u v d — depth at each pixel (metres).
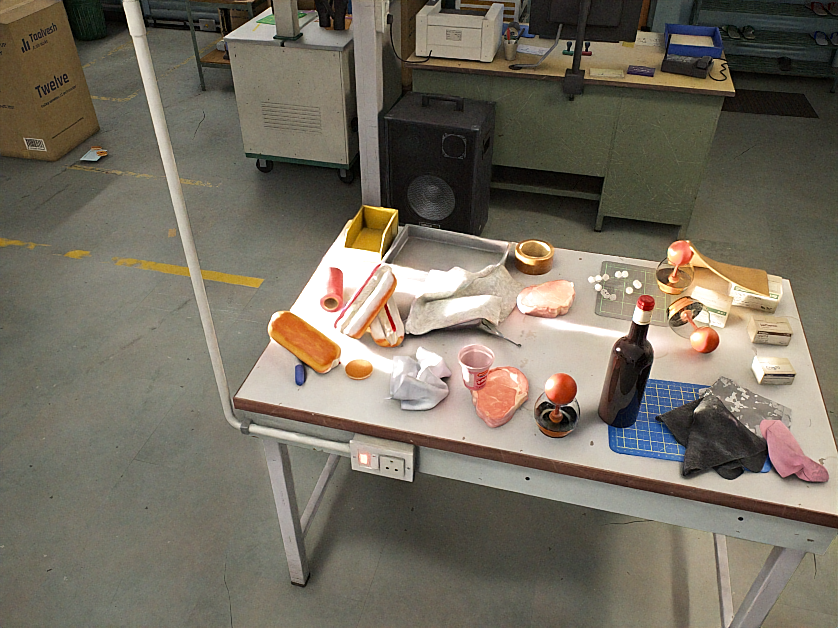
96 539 2.042
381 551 2.009
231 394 2.515
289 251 3.258
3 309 2.914
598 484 1.335
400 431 1.372
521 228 3.415
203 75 5.133
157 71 5.206
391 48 4.070
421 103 3.008
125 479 2.215
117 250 3.269
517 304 1.693
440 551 2.009
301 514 2.110
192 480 2.211
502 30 3.447
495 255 1.856
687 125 2.961
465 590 1.913
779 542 1.304
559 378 1.296
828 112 4.562
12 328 2.814
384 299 1.566
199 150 4.123
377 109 3.147
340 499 2.153
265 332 2.791
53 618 1.850
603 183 3.219
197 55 4.734
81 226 3.442
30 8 3.765
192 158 4.038
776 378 1.458
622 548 2.015
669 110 2.943
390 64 4.101
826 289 3.012
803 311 2.890
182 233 1.186
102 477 2.221
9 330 2.804
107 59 5.428
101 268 3.151
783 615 1.852
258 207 3.585
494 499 2.152
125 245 3.303
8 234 3.385
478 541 2.035
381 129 3.253
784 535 1.289
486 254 1.860
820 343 2.729
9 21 3.571
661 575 1.946
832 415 2.425
